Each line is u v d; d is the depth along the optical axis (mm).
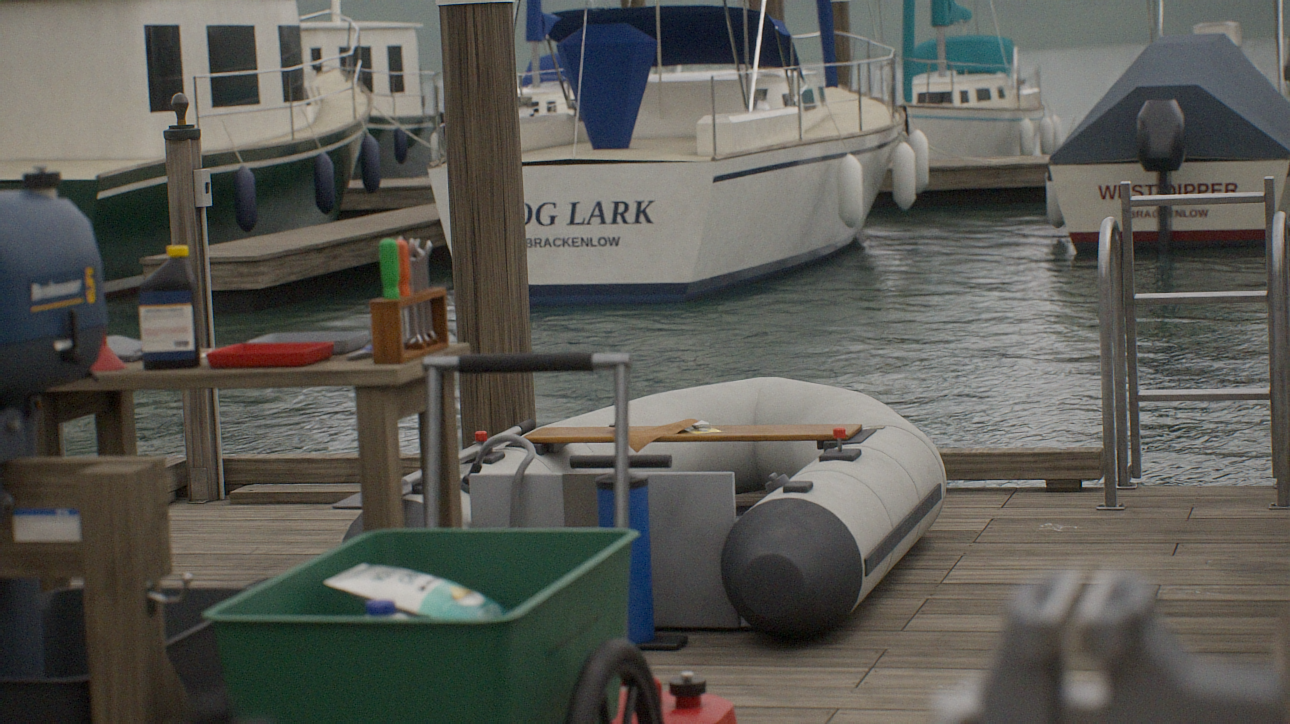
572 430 7490
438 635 3838
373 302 4939
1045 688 1672
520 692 3909
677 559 6499
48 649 4911
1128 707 1658
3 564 4220
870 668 6064
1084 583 6872
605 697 4063
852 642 6322
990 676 1681
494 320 8843
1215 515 7743
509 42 8810
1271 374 8164
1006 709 1680
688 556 6491
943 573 7094
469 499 6756
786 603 6143
